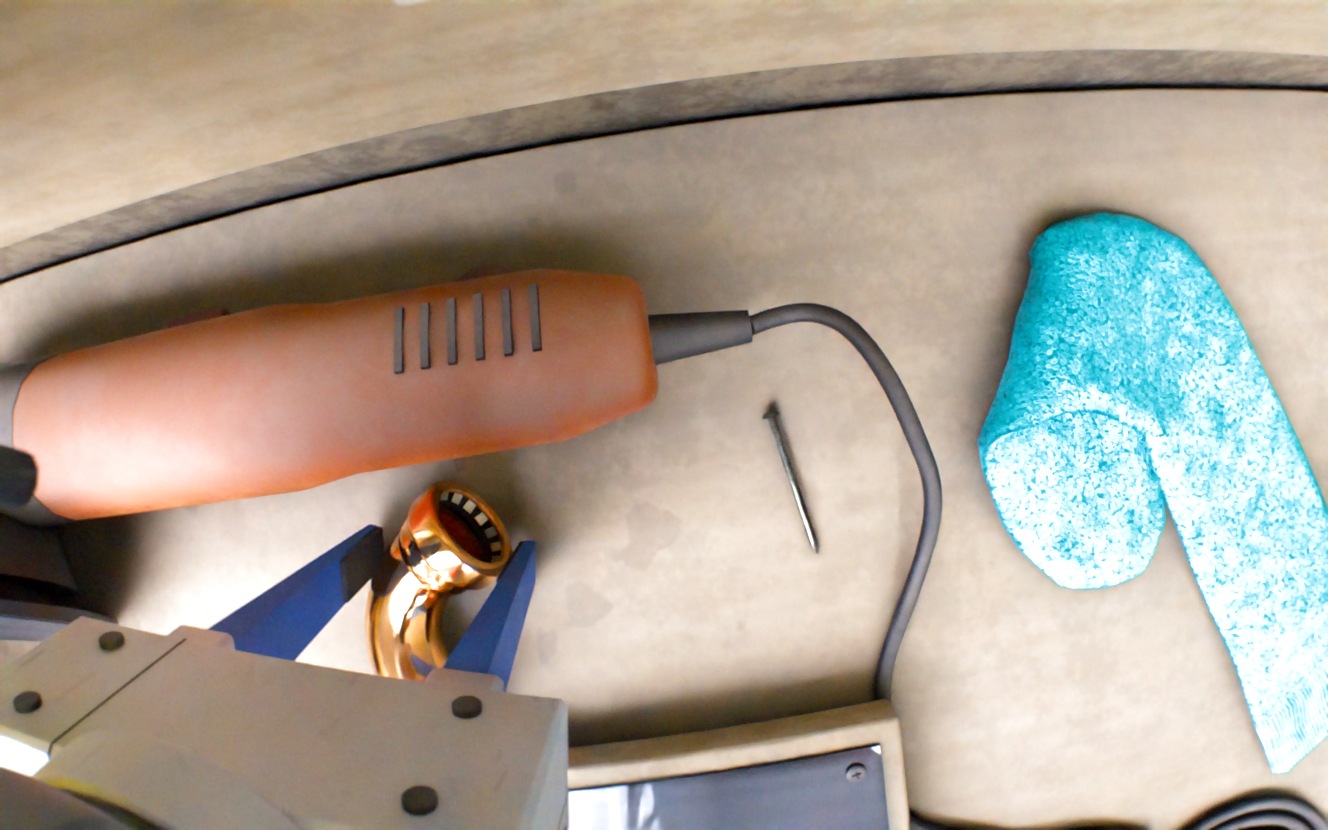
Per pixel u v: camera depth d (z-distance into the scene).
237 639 0.169
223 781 0.097
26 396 0.207
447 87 0.177
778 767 0.235
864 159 0.255
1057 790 0.257
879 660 0.255
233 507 0.267
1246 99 0.248
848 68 0.232
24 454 0.068
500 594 0.212
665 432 0.260
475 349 0.202
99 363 0.210
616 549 0.261
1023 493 0.246
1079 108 0.251
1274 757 0.247
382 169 0.265
